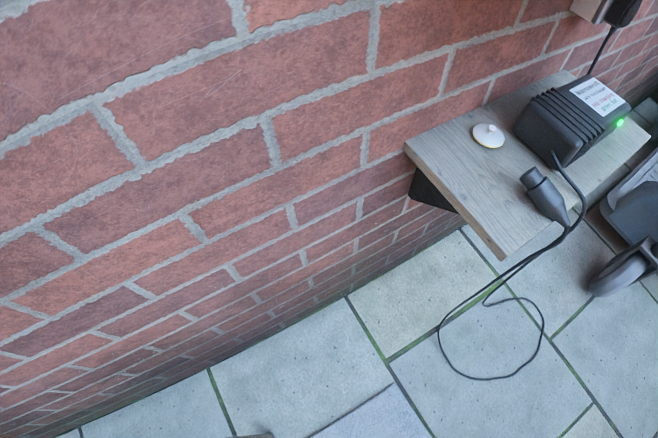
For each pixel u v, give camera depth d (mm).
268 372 814
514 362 791
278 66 242
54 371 420
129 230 290
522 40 380
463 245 996
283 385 795
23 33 133
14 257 232
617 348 774
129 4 155
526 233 342
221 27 195
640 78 950
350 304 914
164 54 189
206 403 769
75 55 158
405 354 827
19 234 220
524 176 345
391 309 898
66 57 156
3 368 340
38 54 145
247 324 693
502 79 432
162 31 177
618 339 788
